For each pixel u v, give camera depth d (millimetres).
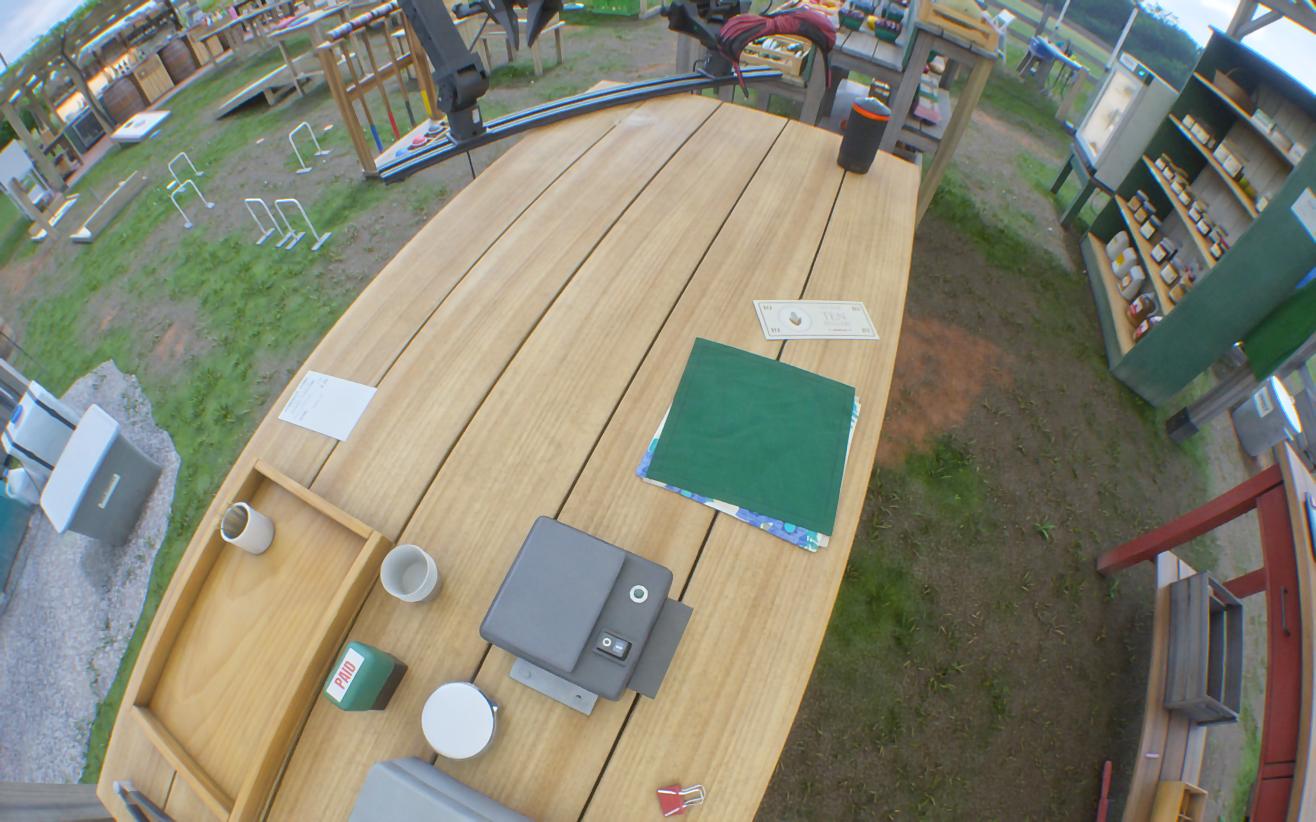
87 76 3034
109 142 3850
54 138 2854
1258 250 653
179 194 2330
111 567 1359
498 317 568
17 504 1341
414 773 356
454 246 619
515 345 552
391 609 454
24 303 2241
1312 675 353
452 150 695
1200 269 1123
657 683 383
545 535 378
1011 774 1138
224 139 2617
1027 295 1772
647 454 502
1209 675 917
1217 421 1603
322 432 519
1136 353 1463
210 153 2508
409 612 453
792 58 1291
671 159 692
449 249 617
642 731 417
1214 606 942
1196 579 923
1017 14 3362
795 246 614
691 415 515
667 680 432
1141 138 1215
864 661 1266
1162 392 1500
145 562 1366
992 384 1579
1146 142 1210
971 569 1345
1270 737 440
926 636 1283
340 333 571
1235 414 1590
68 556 1375
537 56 2294
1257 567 1311
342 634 437
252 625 438
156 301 1867
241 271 1862
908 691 1235
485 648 444
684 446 503
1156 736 899
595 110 755
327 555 462
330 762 405
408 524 483
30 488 1388
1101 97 1378
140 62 3328
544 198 651
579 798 399
